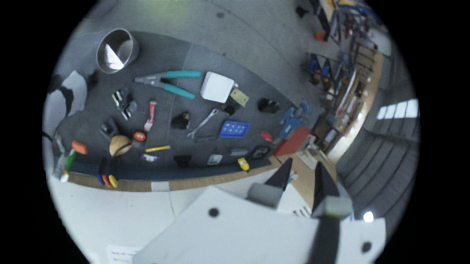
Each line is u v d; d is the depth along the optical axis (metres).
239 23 0.853
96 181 0.243
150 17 0.403
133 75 0.247
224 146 0.760
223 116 0.589
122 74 0.216
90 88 0.136
